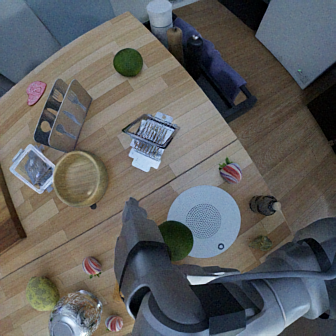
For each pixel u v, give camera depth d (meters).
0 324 0.388
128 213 0.233
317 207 1.193
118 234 0.405
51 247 0.411
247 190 0.397
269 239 0.360
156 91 0.447
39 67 0.499
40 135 0.356
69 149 0.414
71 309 0.294
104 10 1.138
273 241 0.373
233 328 0.094
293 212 1.211
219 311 0.101
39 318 0.383
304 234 0.169
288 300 0.107
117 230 0.407
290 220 1.205
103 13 1.159
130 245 0.171
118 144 0.435
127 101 0.449
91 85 0.466
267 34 1.283
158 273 0.136
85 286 0.390
